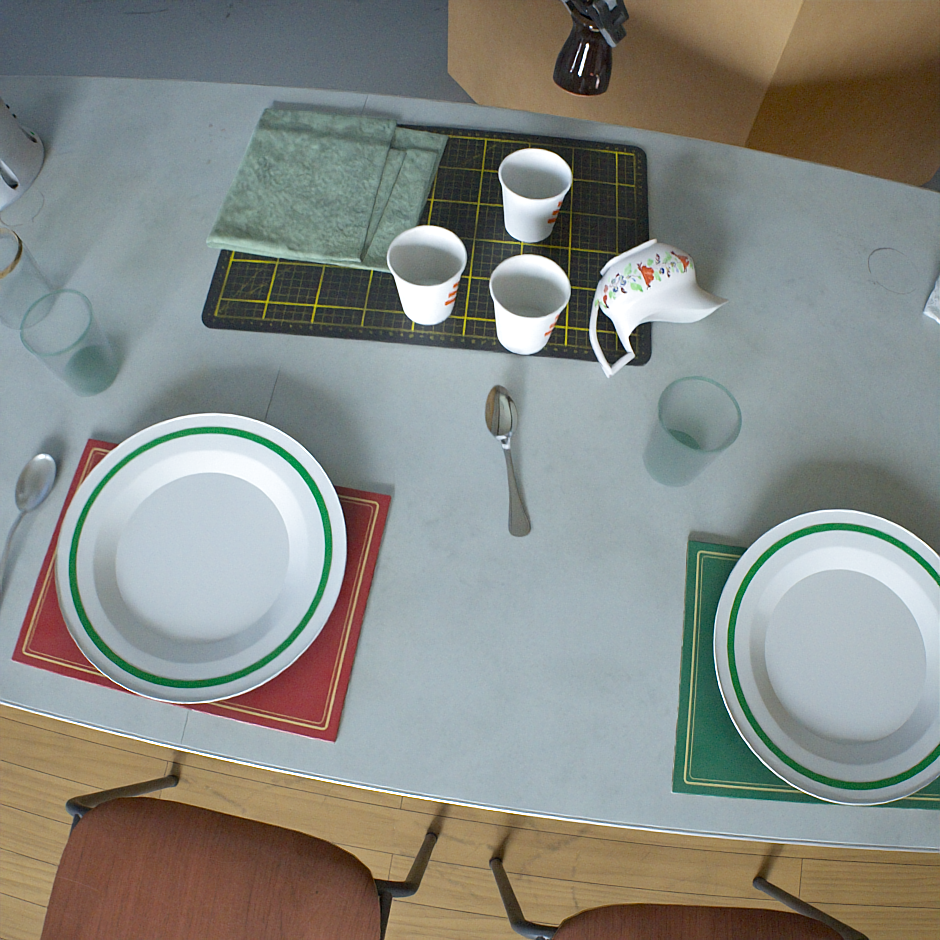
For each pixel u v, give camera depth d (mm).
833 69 1161
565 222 860
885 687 662
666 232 864
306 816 1293
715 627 664
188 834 874
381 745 647
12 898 1207
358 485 737
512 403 758
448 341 796
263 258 832
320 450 750
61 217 857
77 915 826
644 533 726
